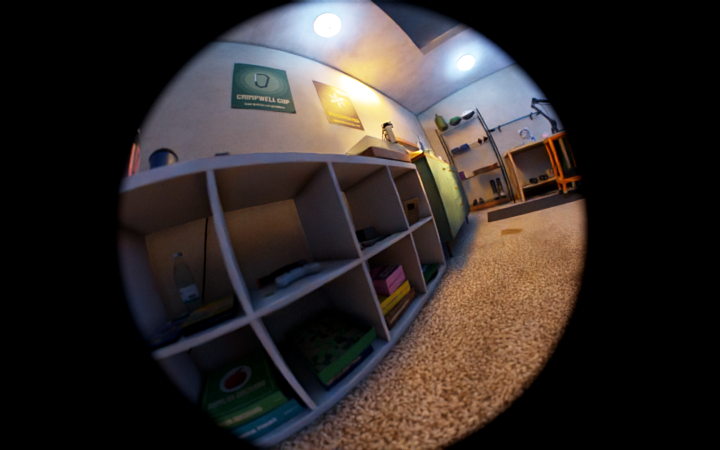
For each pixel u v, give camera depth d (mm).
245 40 625
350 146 1190
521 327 292
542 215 901
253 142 698
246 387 269
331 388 354
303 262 641
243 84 667
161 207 260
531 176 1657
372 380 383
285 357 550
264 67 777
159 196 221
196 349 364
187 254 442
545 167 1403
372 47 1128
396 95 2131
